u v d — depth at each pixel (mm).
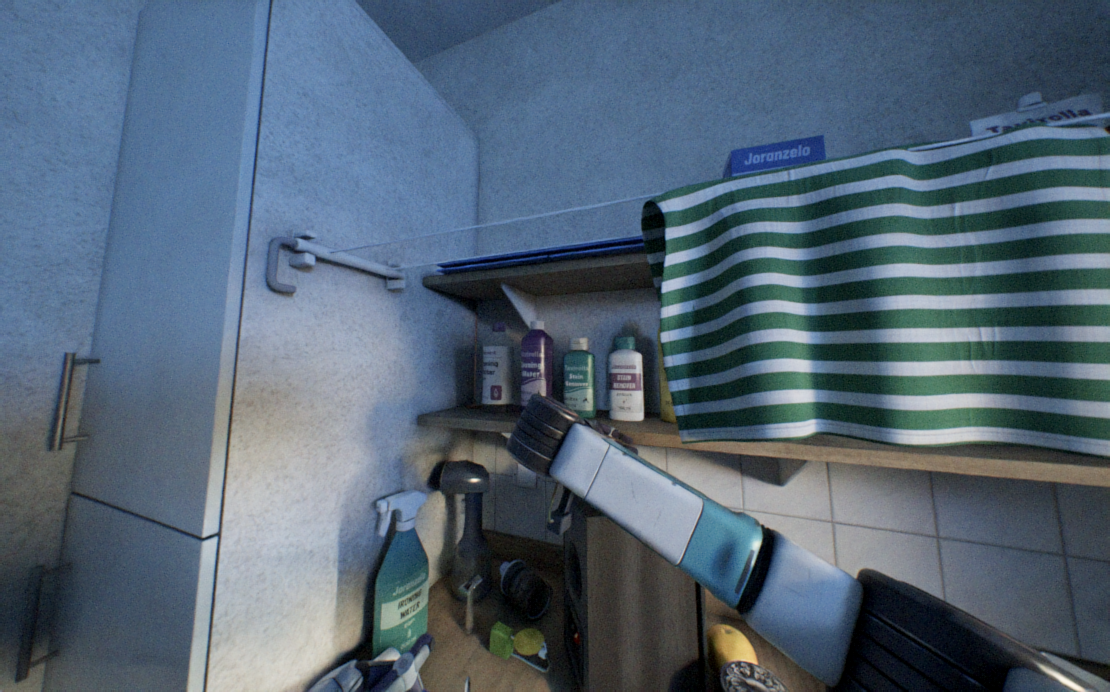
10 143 524
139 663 431
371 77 664
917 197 269
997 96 606
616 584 496
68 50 578
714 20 807
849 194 275
